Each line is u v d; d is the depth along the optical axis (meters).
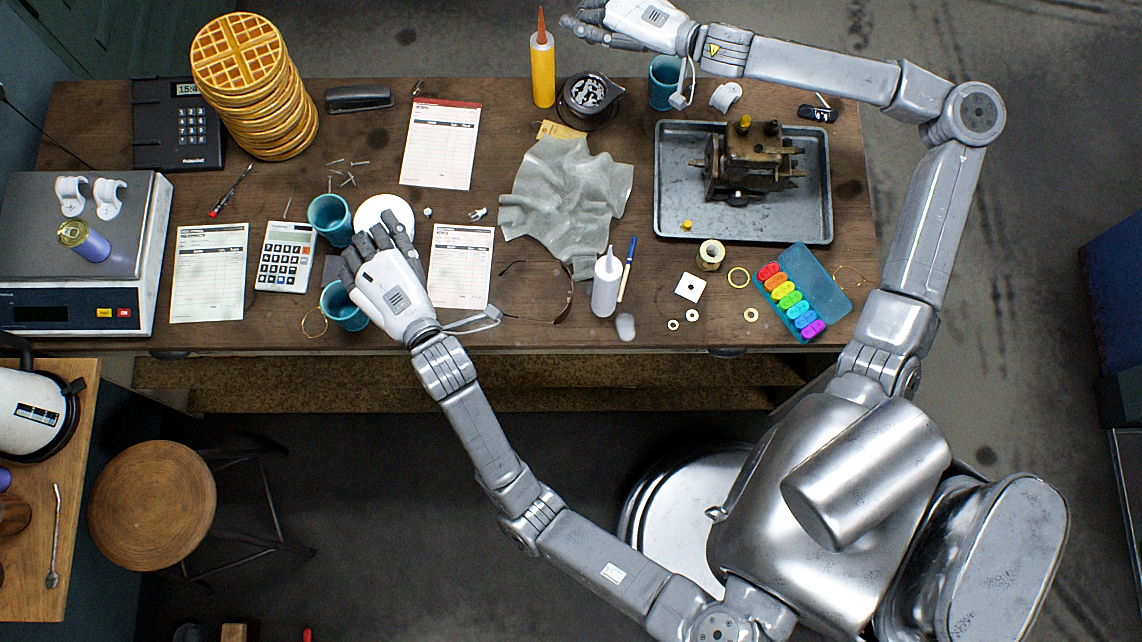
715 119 1.835
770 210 1.770
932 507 1.247
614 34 1.440
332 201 1.662
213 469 2.332
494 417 1.391
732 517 1.320
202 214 1.747
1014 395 2.632
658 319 1.694
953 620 1.020
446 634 2.392
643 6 1.425
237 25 1.589
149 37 2.366
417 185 1.767
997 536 1.051
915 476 1.045
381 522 2.483
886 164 2.870
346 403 2.468
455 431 1.368
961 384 2.640
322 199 1.647
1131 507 2.526
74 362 1.647
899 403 1.085
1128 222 2.526
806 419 1.301
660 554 2.199
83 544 2.018
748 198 1.733
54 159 1.781
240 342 1.665
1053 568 1.042
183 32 2.583
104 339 1.662
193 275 1.705
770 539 1.216
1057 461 2.570
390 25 3.006
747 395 2.496
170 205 1.752
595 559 1.436
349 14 3.018
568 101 1.770
